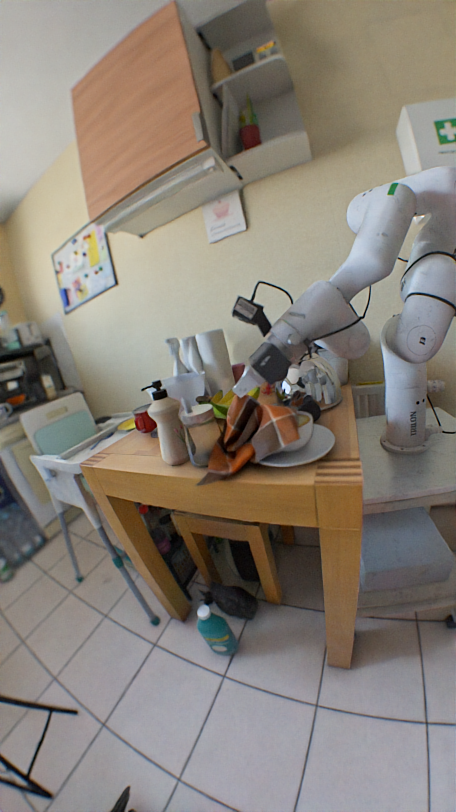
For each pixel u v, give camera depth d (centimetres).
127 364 141.8
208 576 86.6
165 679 58.1
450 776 21.9
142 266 114.8
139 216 84.2
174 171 66.4
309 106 64.7
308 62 56.6
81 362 158.4
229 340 113.0
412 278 36.7
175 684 56.5
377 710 41.1
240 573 88.0
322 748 36.0
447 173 28.4
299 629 69.3
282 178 79.6
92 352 150.3
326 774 30.3
